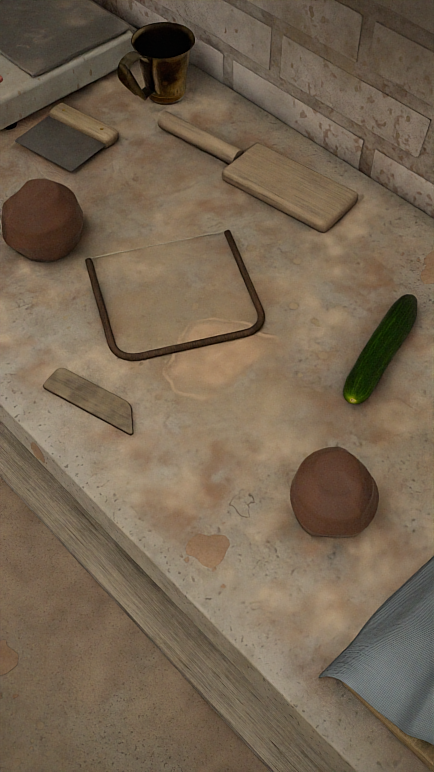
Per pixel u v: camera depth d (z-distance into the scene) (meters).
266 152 1.340
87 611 1.751
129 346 1.146
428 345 1.145
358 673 0.847
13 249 1.250
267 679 0.892
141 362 1.130
